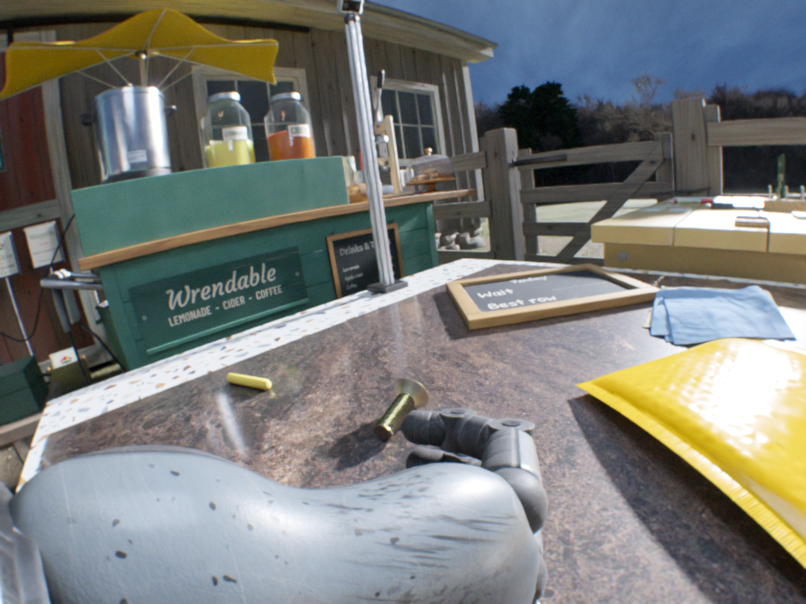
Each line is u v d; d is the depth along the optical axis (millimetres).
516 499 72
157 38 1773
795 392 181
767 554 113
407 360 394
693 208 896
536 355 363
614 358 329
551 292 533
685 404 206
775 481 128
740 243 510
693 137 1364
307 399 335
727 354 258
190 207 1026
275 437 278
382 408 307
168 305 1021
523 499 74
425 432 143
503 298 536
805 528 102
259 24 2930
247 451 262
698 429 180
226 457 255
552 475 203
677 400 213
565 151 1913
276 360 436
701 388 218
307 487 220
